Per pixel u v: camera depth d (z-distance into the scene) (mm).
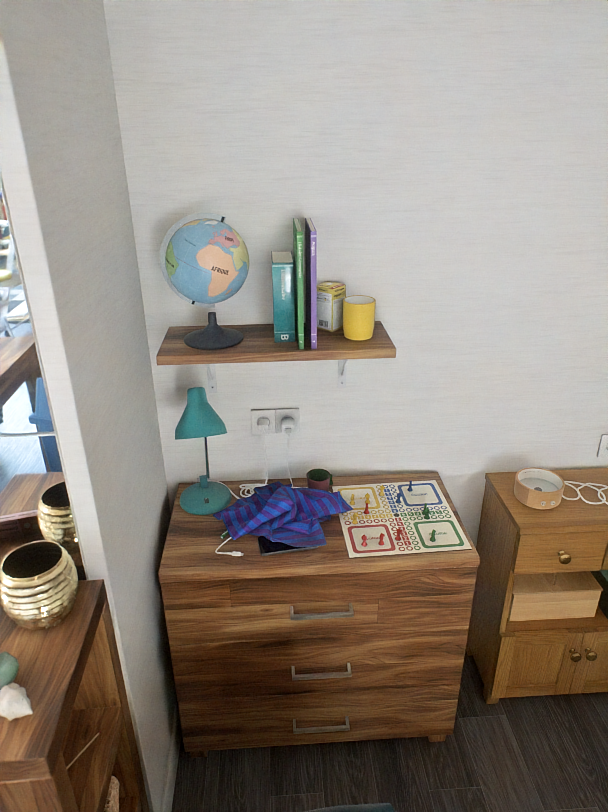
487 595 1888
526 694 1903
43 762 833
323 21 1329
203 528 1601
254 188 1471
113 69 1343
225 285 1374
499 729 1875
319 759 1793
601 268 1616
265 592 1497
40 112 899
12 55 806
